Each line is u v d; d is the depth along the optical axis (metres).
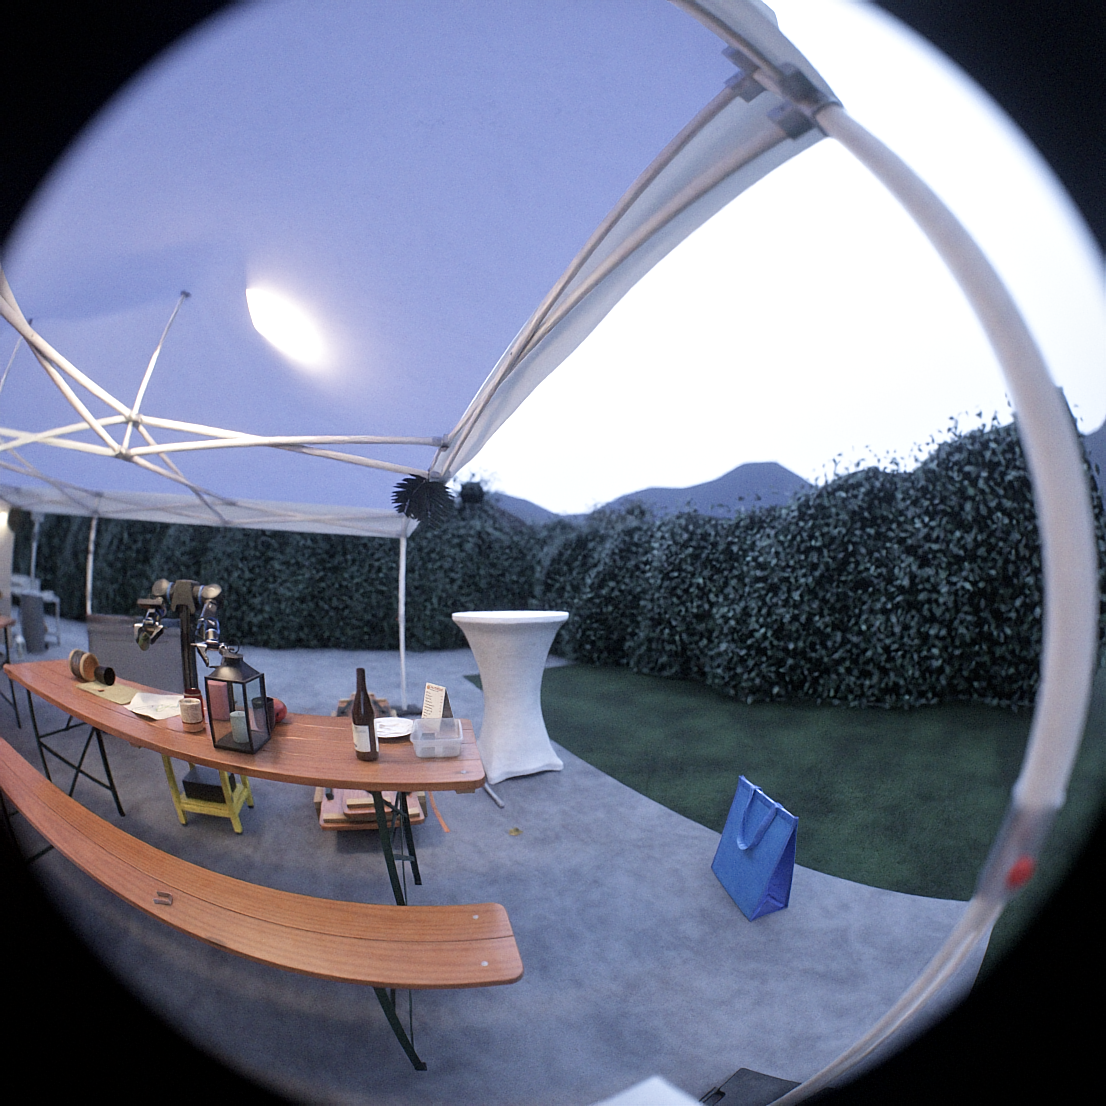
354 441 1.681
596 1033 0.337
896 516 2.448
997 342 0.111
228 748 0.640
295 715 1.028
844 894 0.619
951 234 0.110
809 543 2.995
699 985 0.461
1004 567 1.327
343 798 1.271
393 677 4.881
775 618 3.051
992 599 1.433
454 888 1.013
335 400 1.819
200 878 0.339
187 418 1.835
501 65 0.310
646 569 5.177
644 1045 0.269
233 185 0.471
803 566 3.096
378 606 7.155
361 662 5.777
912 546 2.157
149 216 0.383
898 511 2.432
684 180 0.477
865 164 0.161
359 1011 0.311
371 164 0.567
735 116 0.326
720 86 0.286
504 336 1.181
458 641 7.997
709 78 0.275
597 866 1.185
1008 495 1.215
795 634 2.875
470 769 0.820
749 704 3.177
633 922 0.816
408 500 1.723
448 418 1.799
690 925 0.748
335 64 0.213
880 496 2.630
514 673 2.231
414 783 0.720
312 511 3.246
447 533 8.558
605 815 1.615
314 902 0.452
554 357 0.935
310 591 6.449
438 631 7.603
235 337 1.474
